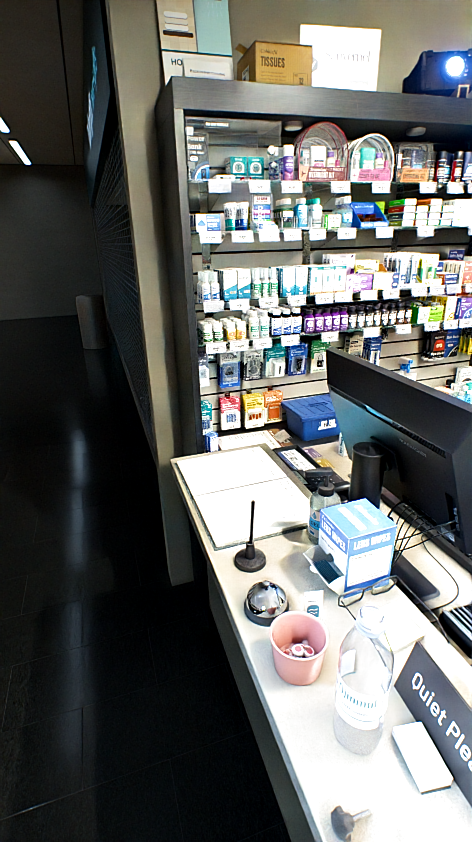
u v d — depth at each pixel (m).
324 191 1.682
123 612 2.217
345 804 0.525
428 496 0.974
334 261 1.797
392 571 1.161
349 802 0.527
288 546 0.968
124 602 2.278
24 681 1.881
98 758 1.591
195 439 1.726
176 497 2.176
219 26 1.500
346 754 0.576
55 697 1.810
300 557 0.933
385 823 0.507
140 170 1.608
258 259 1.840
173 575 2.351
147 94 1.530
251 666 0.710
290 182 1.477
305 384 2.138
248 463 1.309
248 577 0.882
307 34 1.480
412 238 1.892
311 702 0.642
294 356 1.970
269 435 2.011
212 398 2.010
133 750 1.613
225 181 1.413
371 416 1.054
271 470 1.266
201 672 1.897
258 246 1.820
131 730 1.679
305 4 1.577
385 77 1.754
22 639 2.081
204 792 1.484
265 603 0.766
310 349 2.032
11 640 2.078
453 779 0.545
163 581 2.411
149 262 1.734
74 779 1.531
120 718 1.723
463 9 1.751
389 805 0.523
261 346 1.660
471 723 0.534
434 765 0.547
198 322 1.675
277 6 1.553
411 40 1.733
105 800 1.471
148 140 1.581
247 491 1.164
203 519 1.063
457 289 2.007
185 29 1.471
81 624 2.154
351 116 1.451
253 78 1.402
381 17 1.670
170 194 1.503
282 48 1.378
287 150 1.456
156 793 1.485
